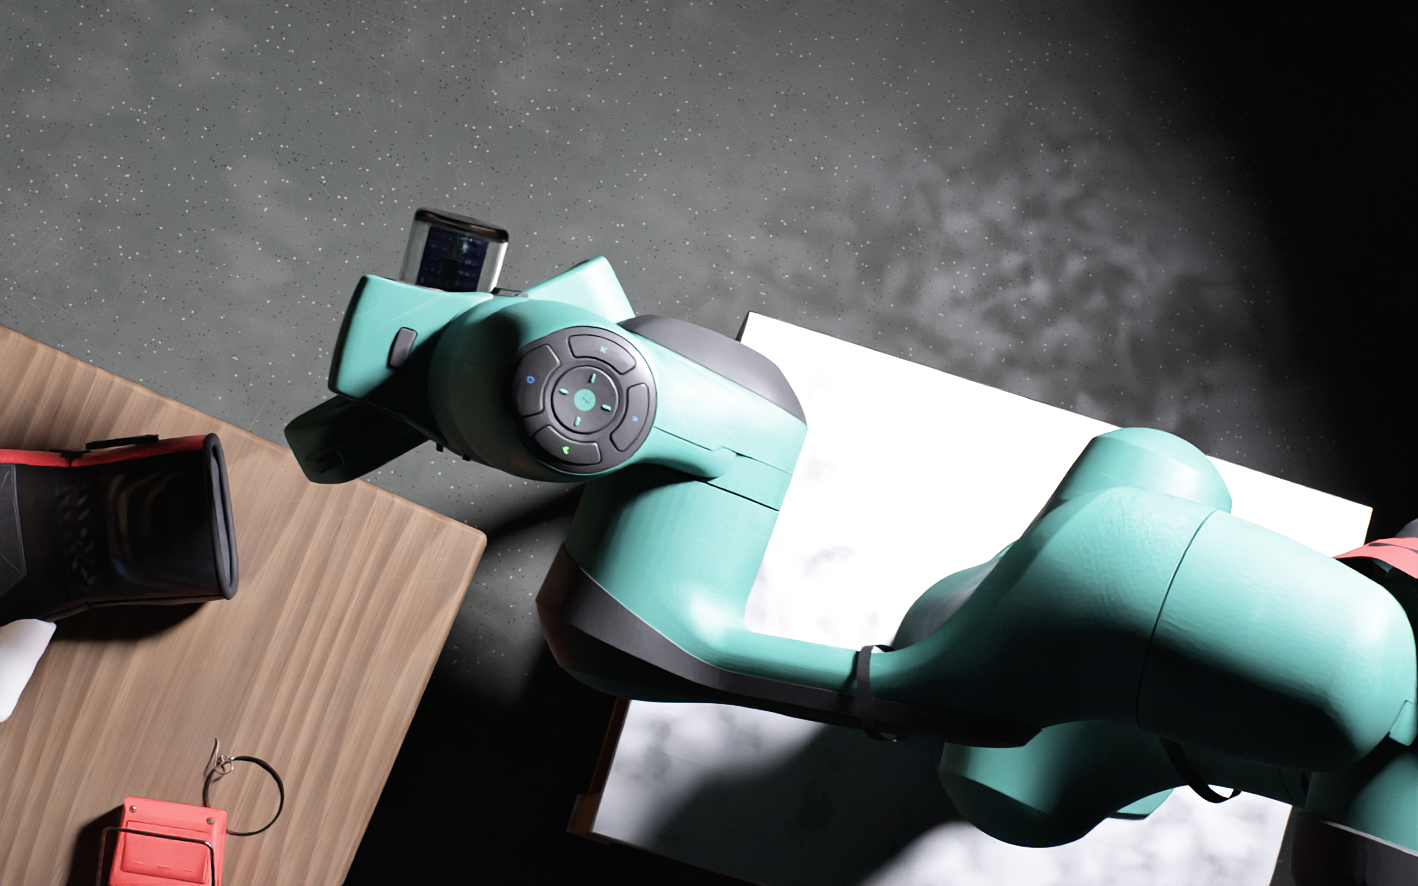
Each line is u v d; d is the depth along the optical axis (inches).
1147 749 62.03
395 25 105.36
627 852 102.10
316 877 71.79
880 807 78.32
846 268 105.44
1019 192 106.31
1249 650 50.70
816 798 78.22
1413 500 105.95
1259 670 50.66
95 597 70.21
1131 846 78.69
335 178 104.45
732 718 78.33
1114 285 106.13
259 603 72.57
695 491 55.06
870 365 79.88
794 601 78.87
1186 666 51.11
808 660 54.30
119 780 71.72
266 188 104.21
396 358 57.51
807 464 79.39
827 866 78.00
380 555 72.96
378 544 72.99
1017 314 105.71
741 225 105.36
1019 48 107.04
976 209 106.10
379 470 103.20
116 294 103.29
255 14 105.02
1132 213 106.54
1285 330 106.41
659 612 54.97
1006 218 106.15
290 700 72.31
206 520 69.56
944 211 106.00
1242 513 80.14
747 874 77.81
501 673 102.59
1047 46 107.13
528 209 104.84
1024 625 52.37
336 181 104.44
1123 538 51.94
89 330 103.05
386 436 59.23
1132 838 78.72
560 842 101.97
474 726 102.27
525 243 104.67
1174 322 106.12
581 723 102.57
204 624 72.39
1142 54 107.38
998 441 79.88
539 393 52.80
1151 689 51.60
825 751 78.40
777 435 55.65
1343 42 108.07
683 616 55.00
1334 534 80.26
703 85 105.93
